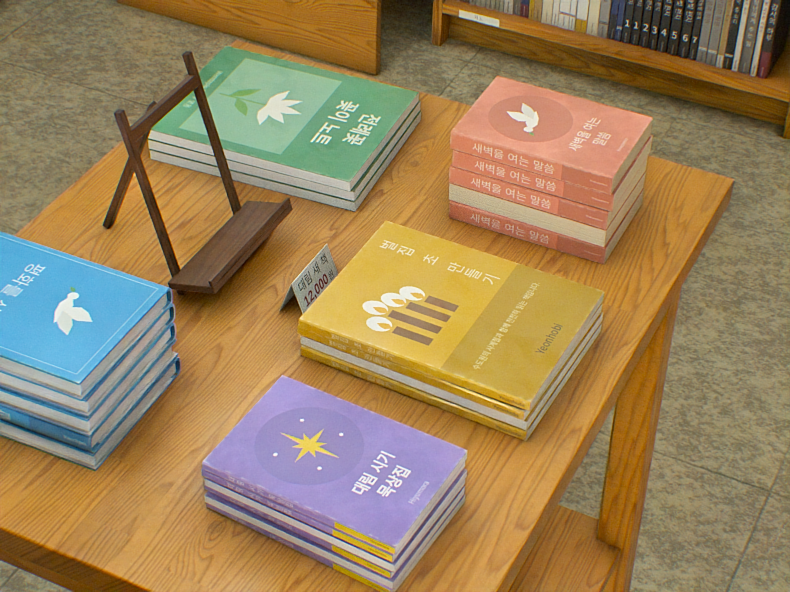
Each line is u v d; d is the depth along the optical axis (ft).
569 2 10.323
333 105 5.650
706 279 8.978
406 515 4.058
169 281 4.930
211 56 10.753
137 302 4.462
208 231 5.269
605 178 4.952
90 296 4.479
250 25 10.840
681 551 7.415
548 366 4.557
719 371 8.382
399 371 4.625
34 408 4.387
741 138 10.083
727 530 7.520
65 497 4.339
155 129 5.509
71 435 4.361
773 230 9.341
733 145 10.020
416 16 11.212
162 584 4.109
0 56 10.706
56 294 4.484
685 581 7.276
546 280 4.857
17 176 9.644
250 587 4.106
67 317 4.408
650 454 6.307
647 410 6.039
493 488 4.388
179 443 4.505
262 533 4.239
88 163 9.762
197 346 4.825
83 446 4.366
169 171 5.531
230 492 4.208
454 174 5.230
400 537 4.000
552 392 4.634
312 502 4.087
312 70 5.829
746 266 9.074
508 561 4.186
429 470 4.181
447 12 10.704
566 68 10.688
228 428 4.554
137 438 4.518
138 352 4.478
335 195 5.359
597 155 5.029
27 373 4.303
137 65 10.649
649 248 5.234
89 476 4.401
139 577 4.126
